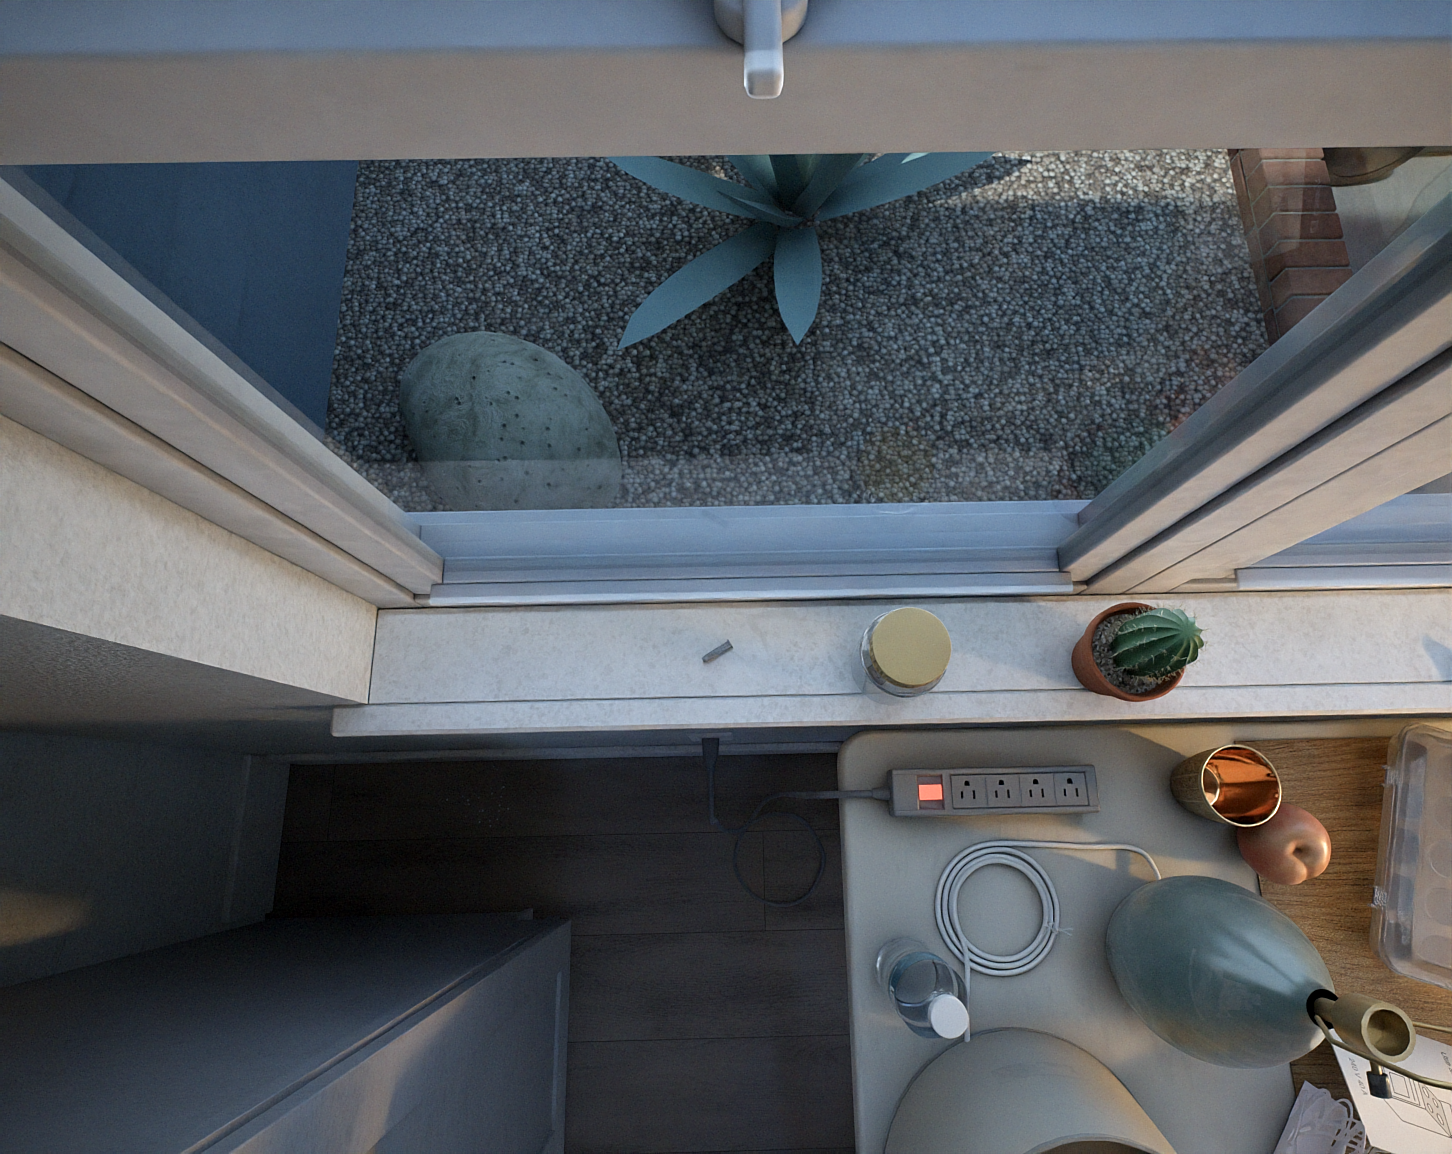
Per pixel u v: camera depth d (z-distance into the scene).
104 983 0.995
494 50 0.223
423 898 1.560
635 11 0.227
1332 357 0.410
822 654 0.812
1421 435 0.469
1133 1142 0.642
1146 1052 0.838
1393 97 0.244
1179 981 0.709
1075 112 0.247
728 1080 1.485
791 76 0.232
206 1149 0.505
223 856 1.430
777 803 1.612
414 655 0.808
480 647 0.811
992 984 0.853
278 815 1.575
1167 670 0.692
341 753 1.493
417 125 0.246
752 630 0.818
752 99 0.240
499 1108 1.036
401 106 0.239
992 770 0.877
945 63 0.229
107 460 0.460
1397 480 0.555
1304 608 0.829
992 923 0.869
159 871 1.274
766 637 0.816
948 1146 0.711
